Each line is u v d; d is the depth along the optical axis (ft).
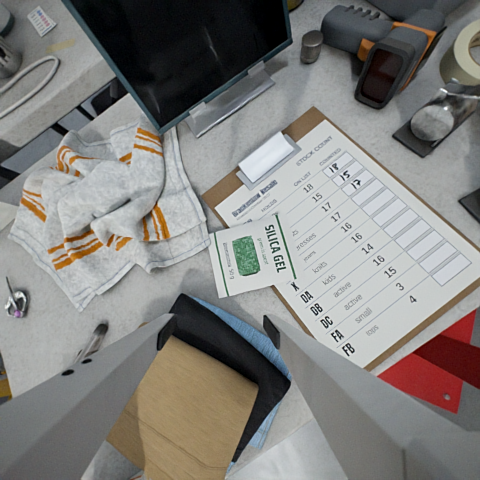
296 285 0.828
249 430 0.725
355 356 0.743
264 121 1.023
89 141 1.201
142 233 0.917
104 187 0.960
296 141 0.960
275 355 0.762
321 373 0.190
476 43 0.899
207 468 0.686
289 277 0.819
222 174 1.004
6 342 1.025
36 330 1.009
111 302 0.970
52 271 1.052
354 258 0.810
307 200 0.890
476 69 0.812
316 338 0.777
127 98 1.217
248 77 0.998
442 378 2.575
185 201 0.962
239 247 0.865
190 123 1.077
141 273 0.973
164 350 0.771
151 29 0.772
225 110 1.055
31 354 0.988
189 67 0.888
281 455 2.739
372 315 0.760
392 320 0.746
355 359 0.742
